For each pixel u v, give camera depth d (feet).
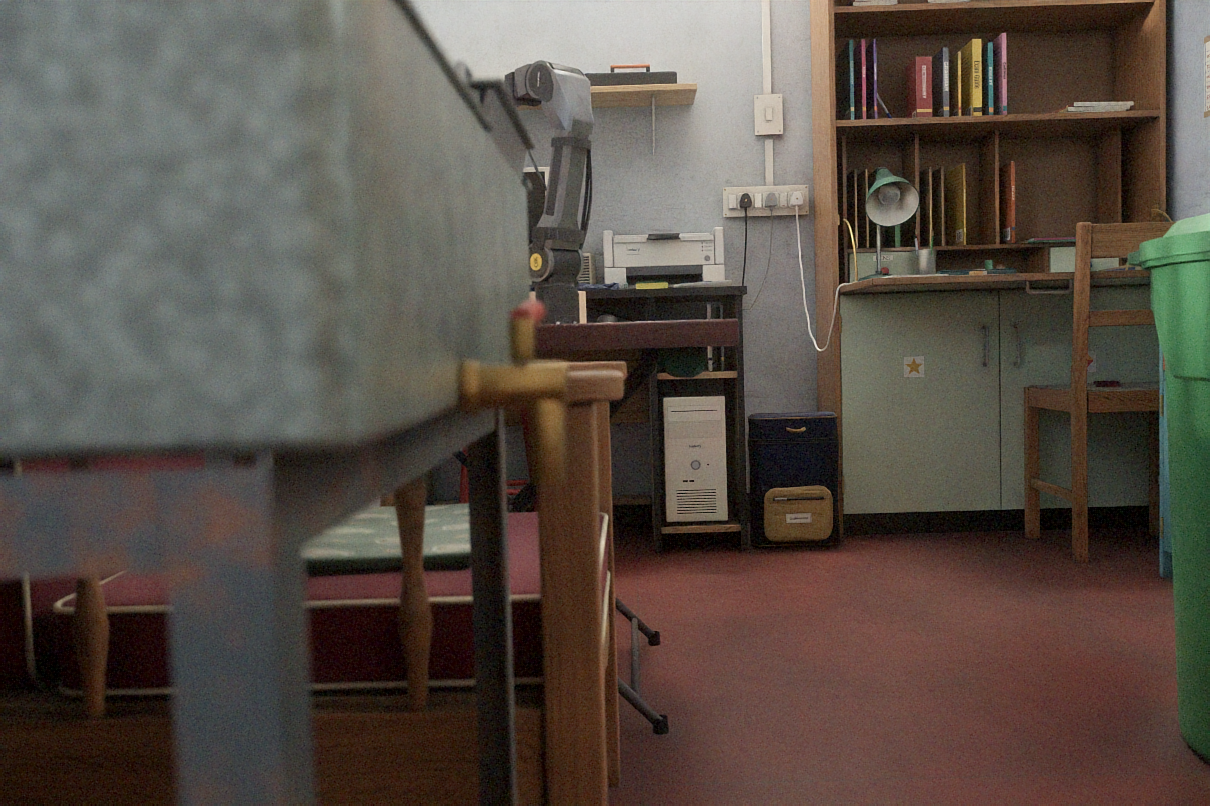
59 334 1.037
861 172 11.408
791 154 11.858
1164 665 6.559
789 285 11.943
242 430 1.041
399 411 1.238
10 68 1.023
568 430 3.078
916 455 10.948
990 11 10.903
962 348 10.879
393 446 1.643
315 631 3.295
